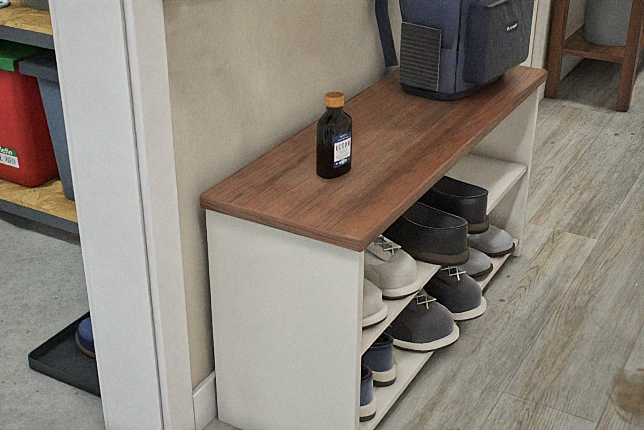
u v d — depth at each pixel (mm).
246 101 1583
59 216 2234
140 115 1318
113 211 1422
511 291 2111
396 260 1612
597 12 3155
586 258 2246
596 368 1855
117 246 1450
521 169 2118
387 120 1775
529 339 1943
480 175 2088
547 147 2852
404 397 1771
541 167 2719
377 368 1702
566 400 1766
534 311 2038
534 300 2078
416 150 1648
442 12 1770
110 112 1339
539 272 2187
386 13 1906
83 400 1758
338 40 1826
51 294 2090
